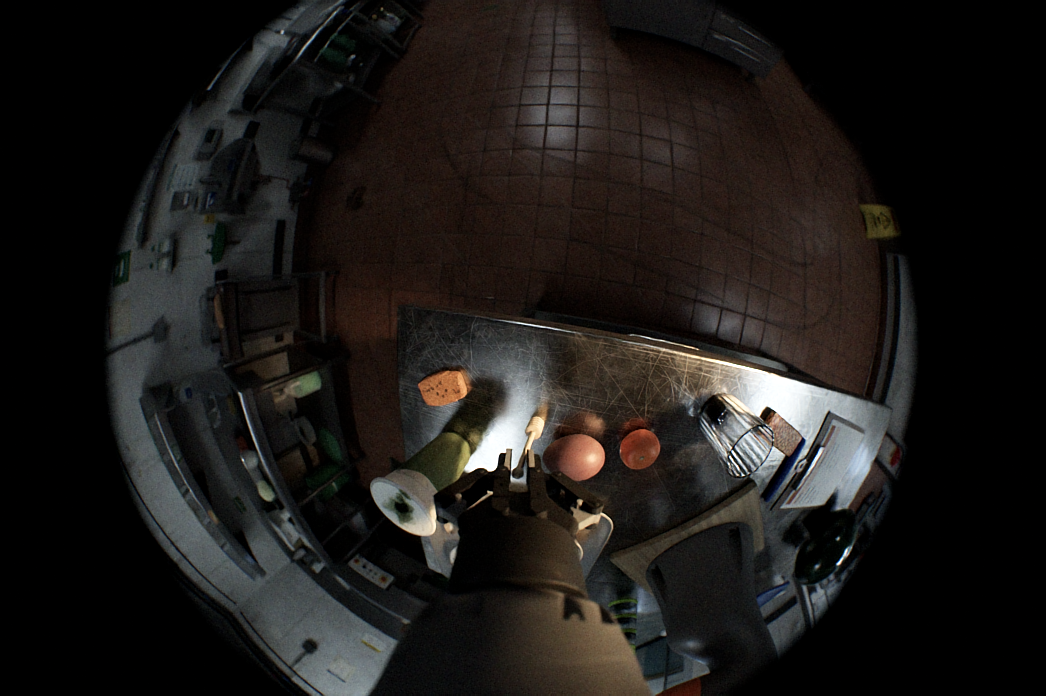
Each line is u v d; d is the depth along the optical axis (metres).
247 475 1.126
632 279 1.037
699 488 0.280
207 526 0.398
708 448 0.266
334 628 0.852
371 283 1.435
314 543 1.136
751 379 0.230
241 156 0.573
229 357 0.840
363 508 1.819
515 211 1.106
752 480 0.248
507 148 1.028
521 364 0.314
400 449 1.706
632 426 0.292
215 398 0.888
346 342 1.622
